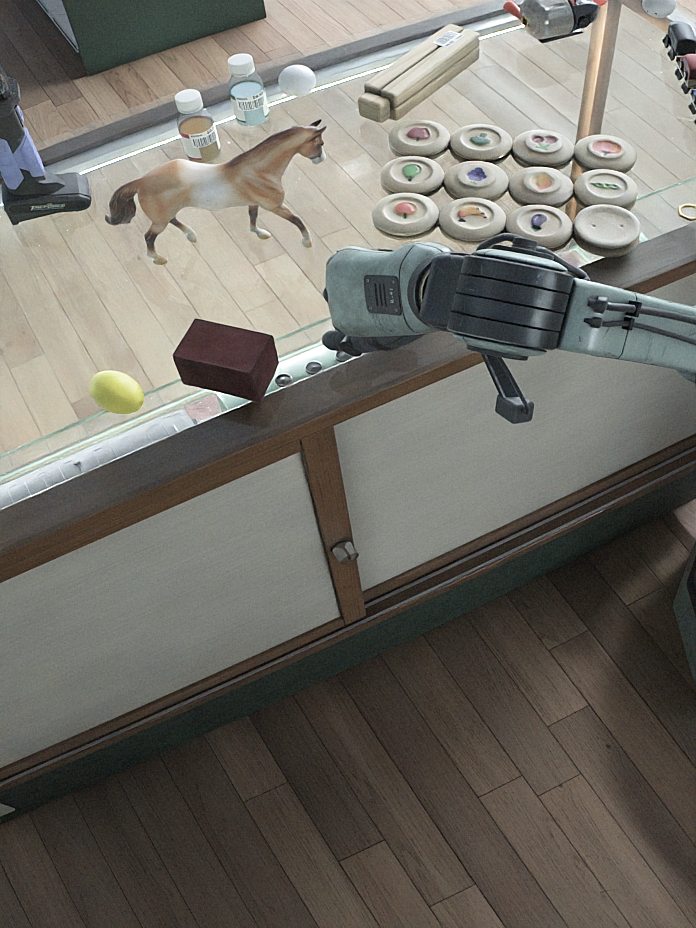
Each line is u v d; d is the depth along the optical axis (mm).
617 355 681
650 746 1638
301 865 1570
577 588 1799
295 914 1527
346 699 1717
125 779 1660
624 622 1758
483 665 1734
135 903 1547
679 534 1842
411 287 718
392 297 758
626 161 1033
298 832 1599
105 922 1531
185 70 2671
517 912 1508
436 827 1591
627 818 1576
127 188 922
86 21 2525
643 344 691
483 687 1713
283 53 2684
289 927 1516
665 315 683
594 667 1719
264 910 1533
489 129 1064
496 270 620
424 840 1581
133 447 1068
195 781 1653
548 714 1680
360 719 1696
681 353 717
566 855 1551
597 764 1628
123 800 1641
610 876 1528
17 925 1532
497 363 737
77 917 1537
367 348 860
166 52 2727
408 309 751
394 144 1061
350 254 792
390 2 2799
